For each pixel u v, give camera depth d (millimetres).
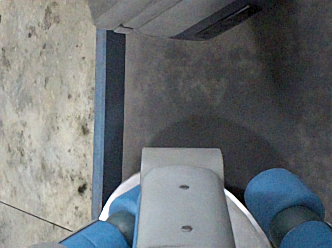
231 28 275
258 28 266
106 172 364
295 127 248
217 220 94
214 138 295
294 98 248
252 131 271
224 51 287
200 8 241
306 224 150
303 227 150
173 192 104
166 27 259
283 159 254
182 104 317
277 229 159
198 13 247
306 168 242
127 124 364
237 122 280
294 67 247
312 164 239
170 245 87
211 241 87
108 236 160
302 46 243
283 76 253
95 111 366
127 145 364
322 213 164
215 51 292
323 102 234
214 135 294
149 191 108
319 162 236
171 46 324
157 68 336
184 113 315
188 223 93
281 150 255
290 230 153
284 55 252
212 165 116
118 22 248
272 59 259
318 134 236
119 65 365
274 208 164
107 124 362
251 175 272
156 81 337
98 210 365
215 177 110
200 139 304
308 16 239
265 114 263
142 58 349
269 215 166
